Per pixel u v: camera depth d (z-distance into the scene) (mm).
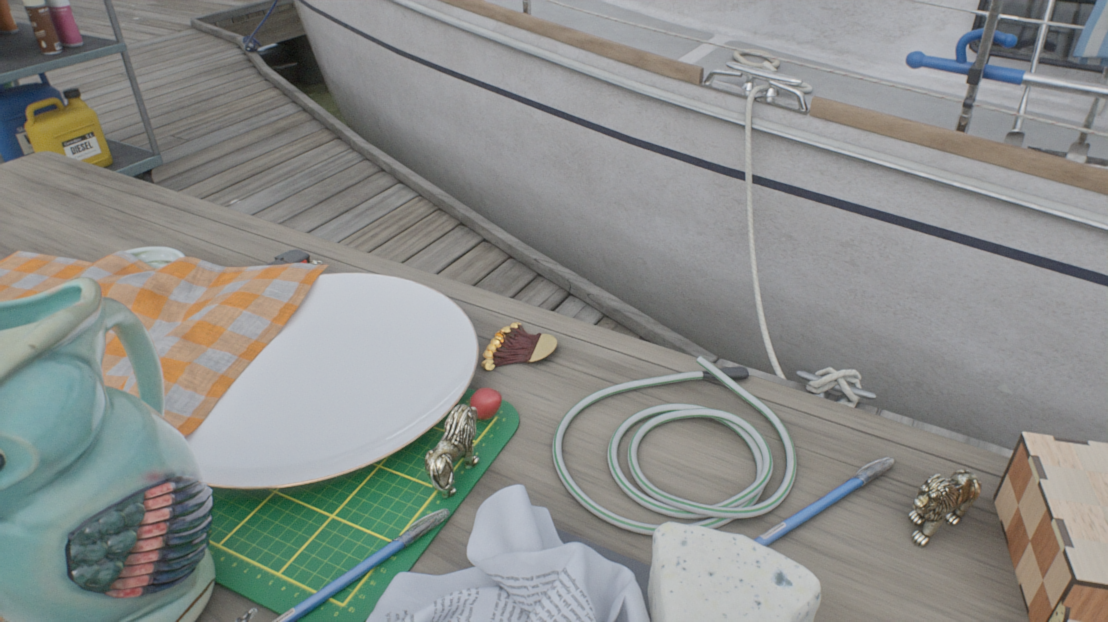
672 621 353
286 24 5941
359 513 495
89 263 776
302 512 496
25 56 2480
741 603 359
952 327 2005
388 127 3911
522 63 2715
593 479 522
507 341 648
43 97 2657
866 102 2079
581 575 369
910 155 1868
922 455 538
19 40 2663
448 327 645
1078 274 1736
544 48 2594
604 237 2804
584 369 625
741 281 2407
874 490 511
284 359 624
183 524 388
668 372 620
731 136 2170
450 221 2727
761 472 511
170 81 4205
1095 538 401
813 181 2065
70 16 2520
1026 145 1848
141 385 433
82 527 337
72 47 2564
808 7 2443
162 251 757
